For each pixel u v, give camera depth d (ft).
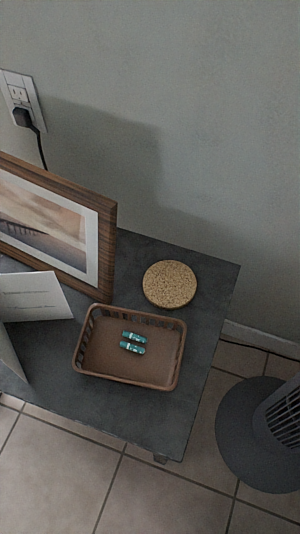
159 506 3.341
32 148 2.678
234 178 2.270
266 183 2.218
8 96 2.320
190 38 1.683
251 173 2.194
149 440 2.069
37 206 2.124
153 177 2.501
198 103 1.937
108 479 3.432
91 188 2.827
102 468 3.472
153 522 3.286
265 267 2.901
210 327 2.373
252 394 3.707
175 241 3.025
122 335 2.306
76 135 2.423
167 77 1.876
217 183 2.350
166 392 2.187
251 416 3.575
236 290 3.326
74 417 2.117
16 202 2.189
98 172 2.649
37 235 2.311
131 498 3.366
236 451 3.481
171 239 3.021
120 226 3.116
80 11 1.751
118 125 2.237
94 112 2.217
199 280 2.523
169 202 2.655
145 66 1.868
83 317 2.391
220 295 2.475
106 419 2.115
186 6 1.582
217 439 3.557
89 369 2.233
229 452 3.492
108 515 3.305
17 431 3.605
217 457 3.528
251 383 3.786
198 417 3.687
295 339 3.708
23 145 2.685
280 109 1.814
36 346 2.301
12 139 2.671
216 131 2.039
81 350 2.200
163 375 2.226
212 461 3.512
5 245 2.526
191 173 2.355
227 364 3.930
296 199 2.241
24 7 1.828
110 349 2.293
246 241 2.721
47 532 3.241
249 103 1.842
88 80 2.048
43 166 2.675
